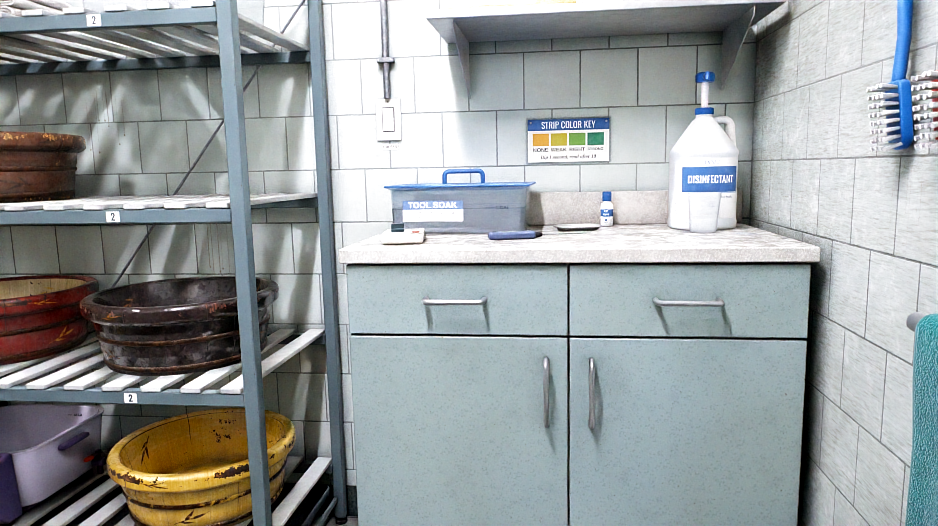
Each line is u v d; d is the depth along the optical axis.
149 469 1.791
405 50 1.819
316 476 1.872
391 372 1.384
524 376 1.350
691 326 1.295
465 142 1.835
